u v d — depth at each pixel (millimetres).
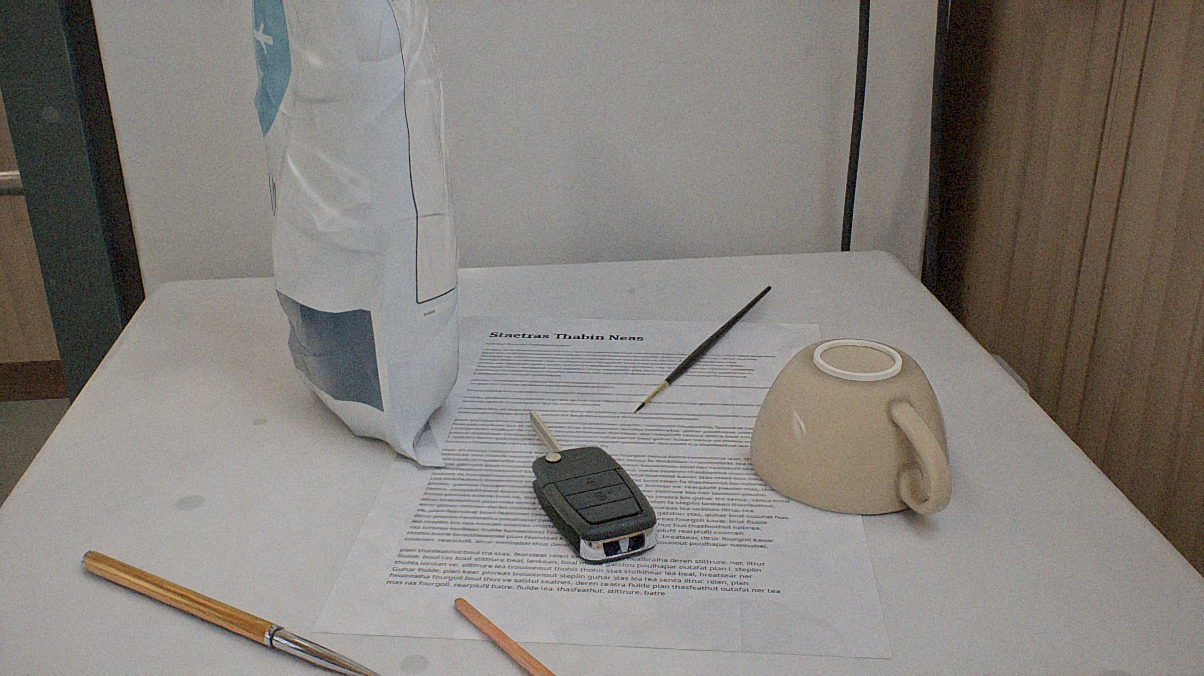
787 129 799
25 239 2346
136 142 762
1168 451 636
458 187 794
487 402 595
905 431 481
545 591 449
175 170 772
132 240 800
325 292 518
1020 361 812
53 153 760
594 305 712
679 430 565
